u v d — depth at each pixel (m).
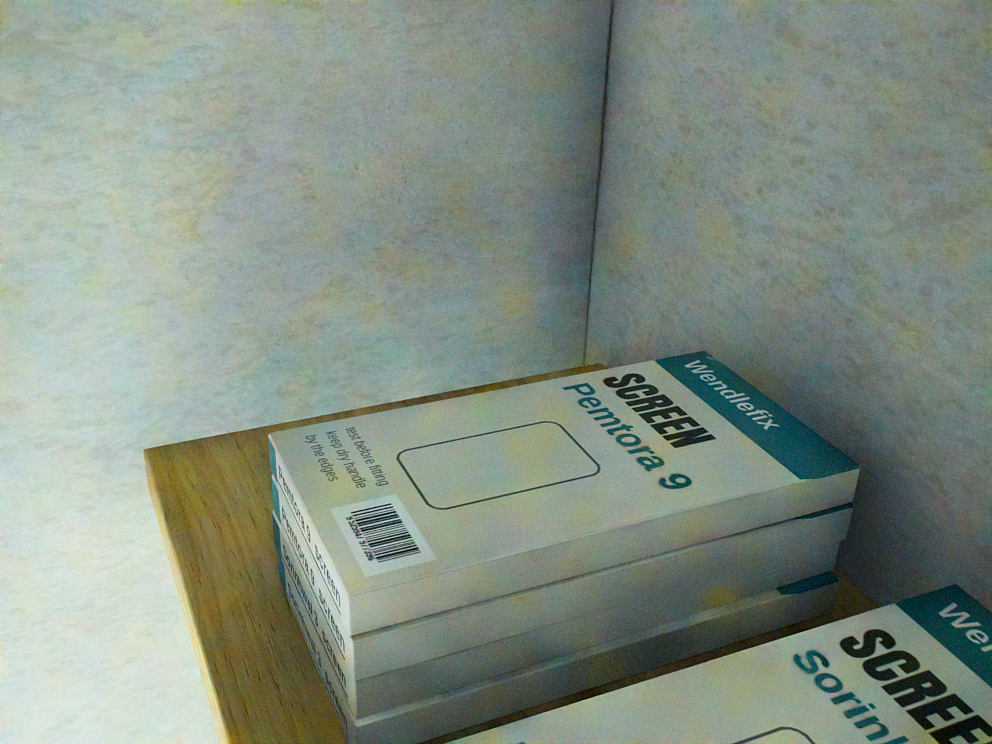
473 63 0.491
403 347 0.542
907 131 0.354
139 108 0.441
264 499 0.451
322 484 0.349
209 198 0.468
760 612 0.376
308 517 0.334
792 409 0.433
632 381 0.417
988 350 0.338
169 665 0.567
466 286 0.541
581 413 0.394
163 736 0.586
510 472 0.358
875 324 0.382
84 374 0.480
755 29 0.417
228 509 0.444
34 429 0.481
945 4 0.332
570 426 0.386
